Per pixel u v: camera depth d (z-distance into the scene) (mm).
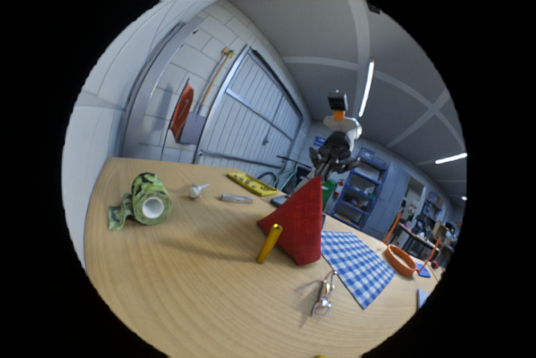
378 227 2296
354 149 2872
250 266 131
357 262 178
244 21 618
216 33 572
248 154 1858
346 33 449
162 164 308
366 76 908
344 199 2840
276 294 98
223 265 118
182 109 694
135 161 232
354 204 2673
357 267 160
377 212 2345
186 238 130
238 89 1205
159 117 686
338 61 955
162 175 249
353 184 2887
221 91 998
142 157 683
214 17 403
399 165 2114
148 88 251
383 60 468
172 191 213
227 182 401
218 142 1342
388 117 1332
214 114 1115
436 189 1118
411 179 2662
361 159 2680
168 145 854
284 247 171
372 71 736
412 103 614
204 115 1018
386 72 594
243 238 180
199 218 181
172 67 538
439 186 1009
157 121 686
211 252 129
